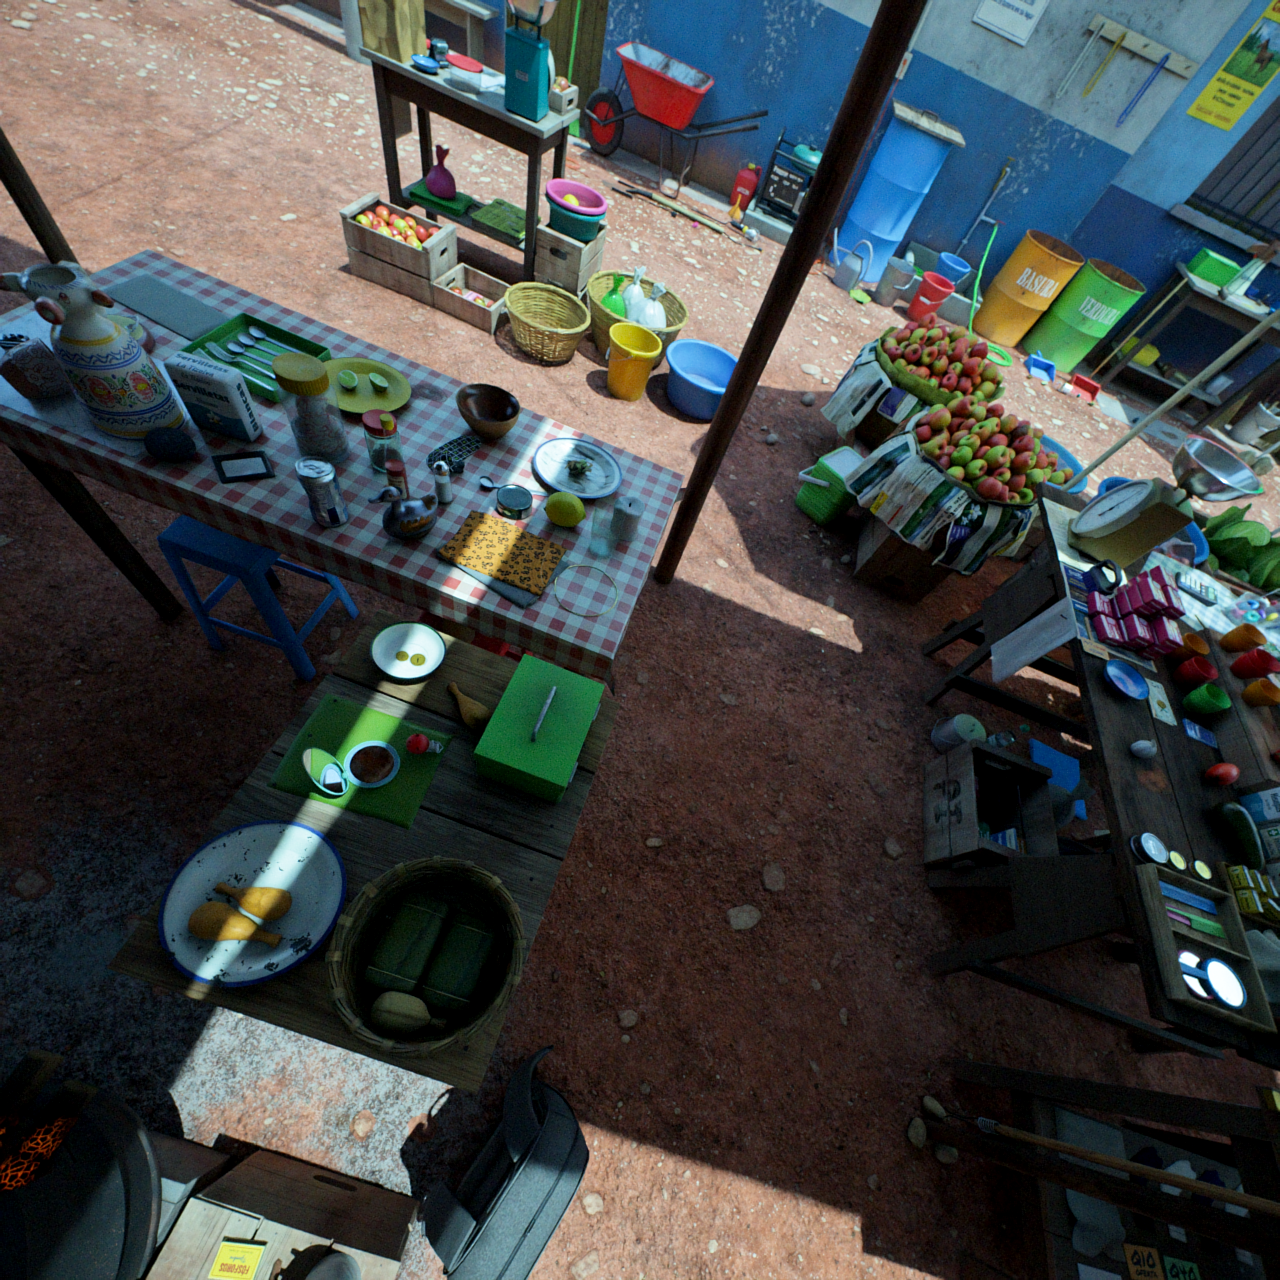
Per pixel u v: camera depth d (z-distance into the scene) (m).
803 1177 1.335
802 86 3.987
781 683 2.102
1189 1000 0.981
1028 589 1.865
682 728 1.890
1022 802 1.920
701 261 3.846
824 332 3.774
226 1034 1.201
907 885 1.806
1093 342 4.343
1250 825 1.218
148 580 1.492
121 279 1.201
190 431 1.042
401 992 0.648
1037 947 1.349
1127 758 1.311
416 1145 1.189
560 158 2.679
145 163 2.753
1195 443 1.532
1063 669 2.262
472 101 2.317
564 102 2.436
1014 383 4.178
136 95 3.059
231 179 2.877
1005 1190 1.433
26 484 1.730
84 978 1.190
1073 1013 1.727
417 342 2.589
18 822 1.296
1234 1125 0.956
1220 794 1.330
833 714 2.093
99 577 1.639
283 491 1.027
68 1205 0.756
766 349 1.393
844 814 1.882
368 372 1.239
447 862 0.685
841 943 1.652
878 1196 1.355
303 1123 1.161
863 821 1.888
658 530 1.233
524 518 1.141
